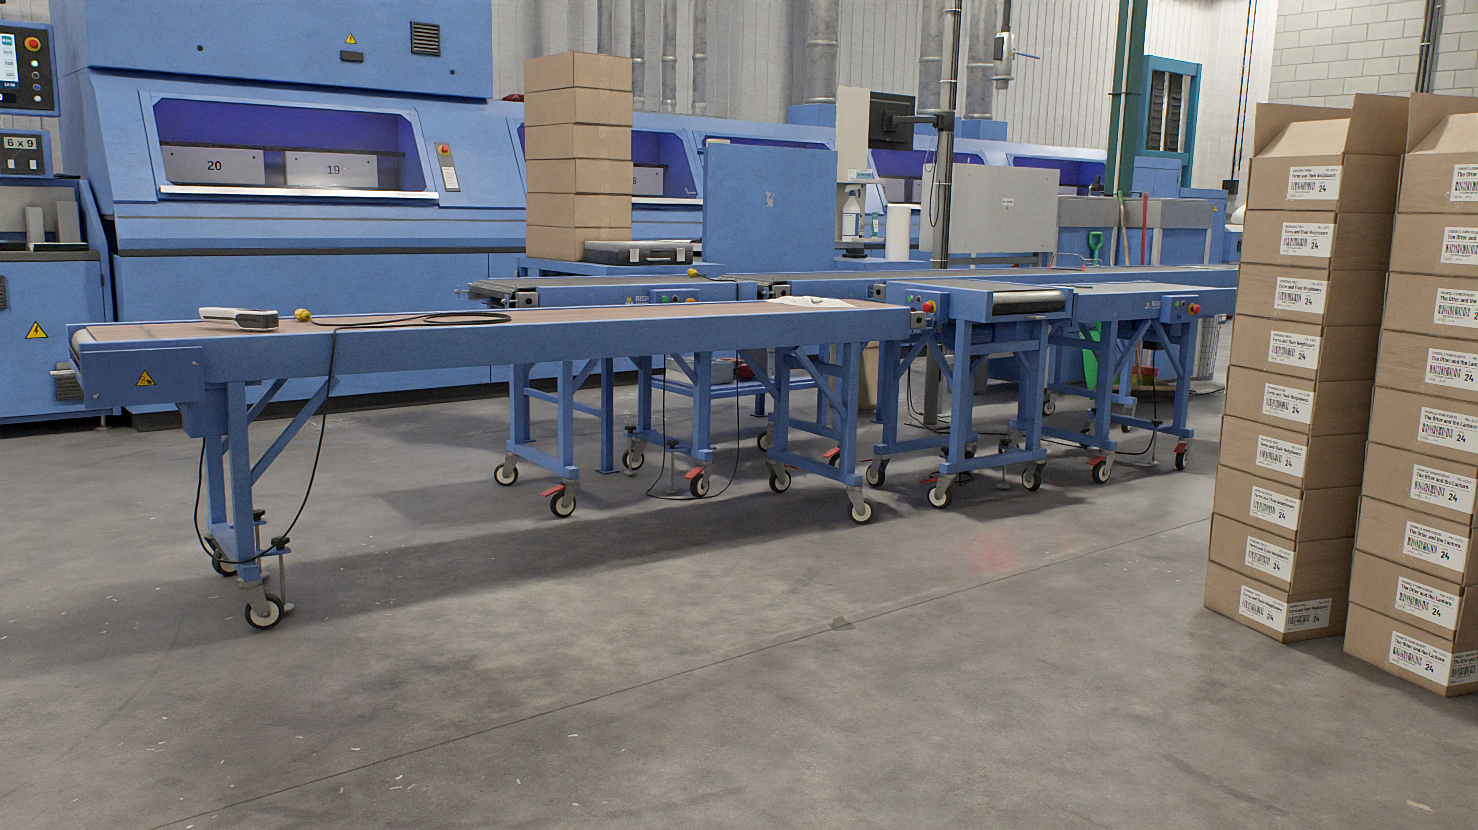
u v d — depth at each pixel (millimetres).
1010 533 4147
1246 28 14494
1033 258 6797
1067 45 13143
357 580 3481
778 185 5466
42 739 2432
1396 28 13152
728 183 5276
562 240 5108
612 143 5068
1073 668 2935
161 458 5008
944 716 2641
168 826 2111
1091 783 2347
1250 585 3234
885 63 11370
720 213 5274
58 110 5527
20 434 5429
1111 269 6286
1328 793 2328
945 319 4366
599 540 3947
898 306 4323
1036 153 9946
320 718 2559
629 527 4113
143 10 5512
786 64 10595
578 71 4907
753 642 3060
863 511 4200
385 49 6271
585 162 4993
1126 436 5992
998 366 7364
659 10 9642
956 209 6201
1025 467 5216
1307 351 3017
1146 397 6977
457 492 4546
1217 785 2351
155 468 4825
